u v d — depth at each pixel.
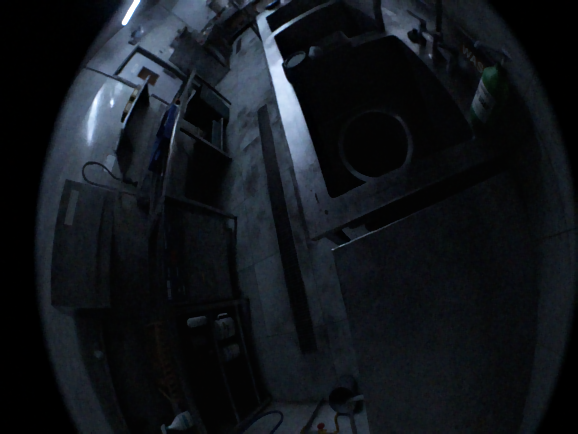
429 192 0.539
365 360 0.348
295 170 0.480
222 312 1.505
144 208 1.248
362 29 0.532
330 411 1.071
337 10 0.522
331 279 1.281
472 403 0.202
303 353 1.360
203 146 1.960
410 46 0.323
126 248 0.968
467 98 0.251
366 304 0.359
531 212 0.158
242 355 1.369
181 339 1.383
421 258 0.313
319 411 1.110
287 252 1.459
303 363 1.329
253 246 1.627
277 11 0.713
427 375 0.280
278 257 1.494
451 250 0.283
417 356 0.297
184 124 1.941
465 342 0.246
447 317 0.276
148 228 1.206
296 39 0.687
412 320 0.312
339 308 1.239
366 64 0.493
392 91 0.626
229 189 1.864
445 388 0.252
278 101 0.538
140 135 1.187
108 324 0.664
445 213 0.292
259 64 1.953
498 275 0.216
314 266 1.346
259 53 2.019
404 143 0.538
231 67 2.386
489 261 0.232
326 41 0.448
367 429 0.756
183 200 1.145
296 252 1.422
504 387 0.150
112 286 0.761
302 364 1.332
